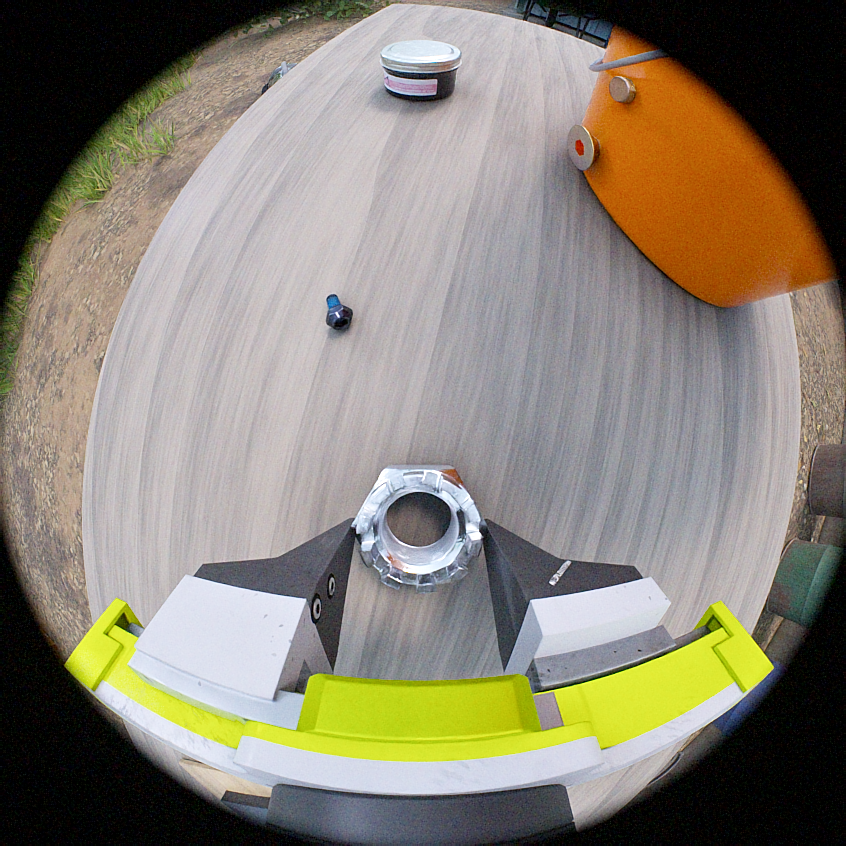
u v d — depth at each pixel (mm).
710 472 144
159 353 137
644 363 147
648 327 148
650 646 53
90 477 129
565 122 161
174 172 890
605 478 141
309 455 137
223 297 141
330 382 140
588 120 121
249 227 144
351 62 162
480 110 158
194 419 136
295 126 152
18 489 728
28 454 754
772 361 154
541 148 157
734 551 141
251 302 141
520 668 64
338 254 145
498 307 145
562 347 145
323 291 143
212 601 57
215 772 104
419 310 144
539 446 141
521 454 140
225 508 133
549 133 159
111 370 135
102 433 132
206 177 147
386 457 138
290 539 134
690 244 113
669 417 145
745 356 152
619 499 141
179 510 132
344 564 103
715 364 149
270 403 138
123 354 136
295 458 137
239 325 140
